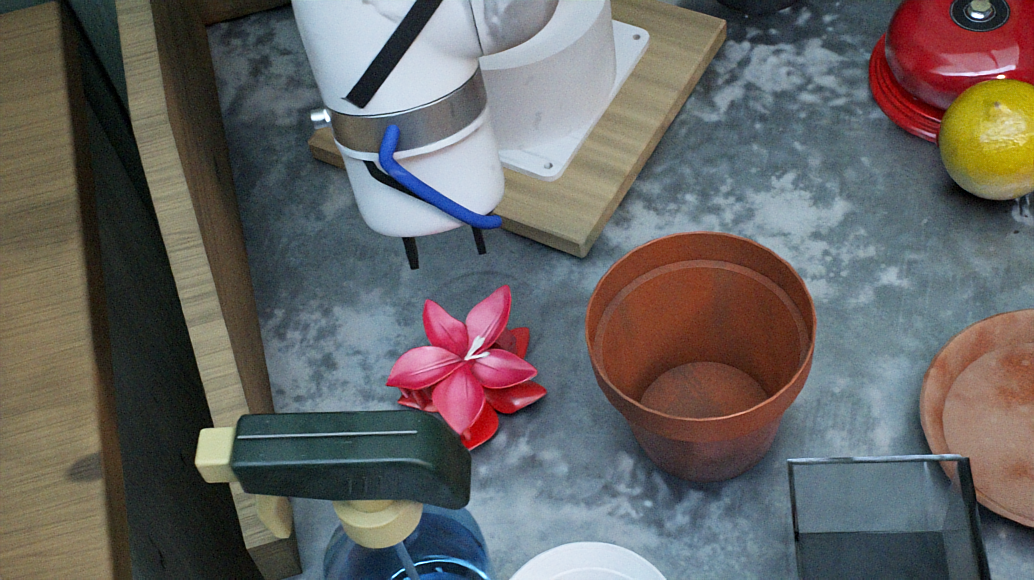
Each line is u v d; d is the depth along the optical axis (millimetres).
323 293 876
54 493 771
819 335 818
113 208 1048
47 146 917
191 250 747
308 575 770
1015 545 735
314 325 863
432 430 558
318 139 926
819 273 842
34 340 831
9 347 830
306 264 890
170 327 1128
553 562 646
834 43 943
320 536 782
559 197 875
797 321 738
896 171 878
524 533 769
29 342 830
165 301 1137
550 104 869
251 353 805
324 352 851
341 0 662
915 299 824
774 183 883
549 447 797
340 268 885
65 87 948
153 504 924
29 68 960
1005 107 803
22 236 877
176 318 1161
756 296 762
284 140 952
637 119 904
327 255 892
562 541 764
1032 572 726
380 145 700
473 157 727
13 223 884
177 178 749
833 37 946
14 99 945
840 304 828
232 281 810
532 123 877
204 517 1062
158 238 1181
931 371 772
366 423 556
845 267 842
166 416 1029
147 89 765
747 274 758
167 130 751
